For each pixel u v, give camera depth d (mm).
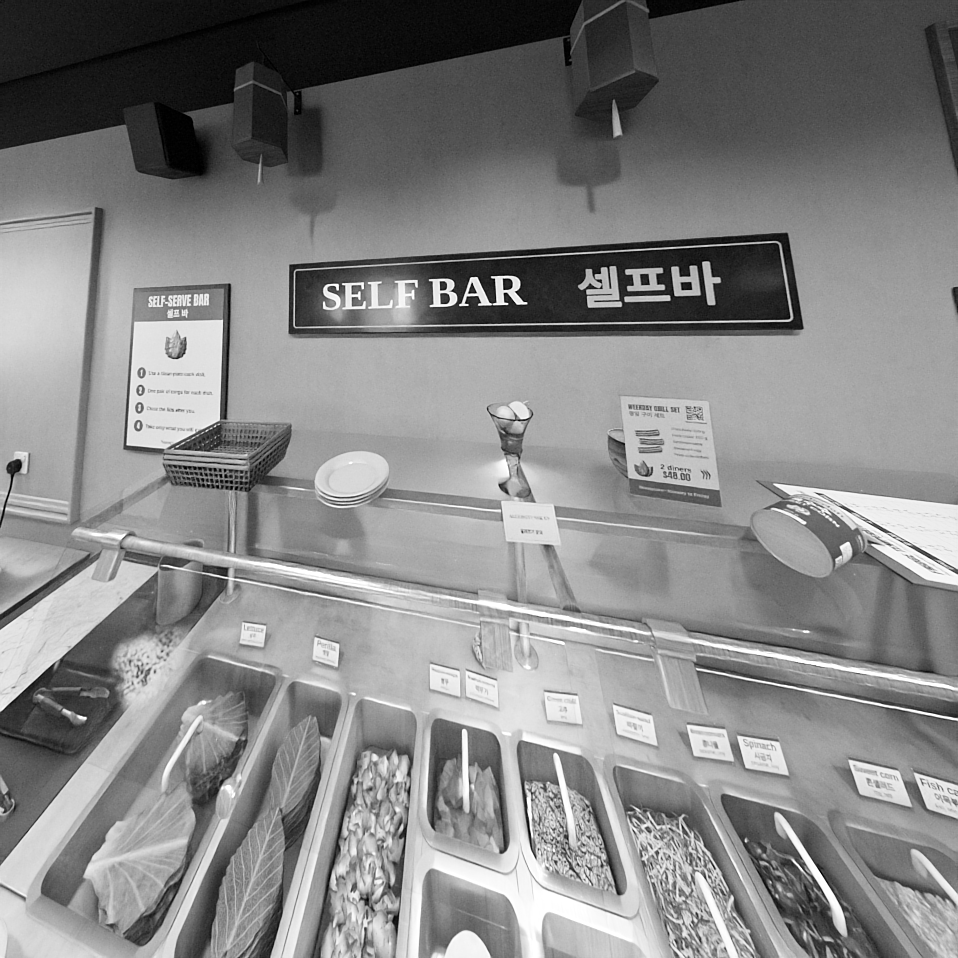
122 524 1071
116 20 1129
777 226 741
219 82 1169
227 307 1047
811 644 656
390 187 972
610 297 785
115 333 1162
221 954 391
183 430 1037
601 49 629
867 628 640
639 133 828
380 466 634
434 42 988
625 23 602
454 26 978
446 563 830
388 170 980
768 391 714
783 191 745
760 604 681
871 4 742
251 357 1023
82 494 1122
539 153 881
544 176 872
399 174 970
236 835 499
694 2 829
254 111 789
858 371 682
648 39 618
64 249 1265
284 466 960
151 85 1246
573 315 800
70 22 1132
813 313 710
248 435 772
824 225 721
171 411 1055
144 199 1195
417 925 401
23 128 1397
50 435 1184
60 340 1220
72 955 390
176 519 1026
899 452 655
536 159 881
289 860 497
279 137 827
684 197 790
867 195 709
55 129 1349
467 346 873
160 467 1060
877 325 683
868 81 729
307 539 921
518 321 828
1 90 1460
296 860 497
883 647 632
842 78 741
